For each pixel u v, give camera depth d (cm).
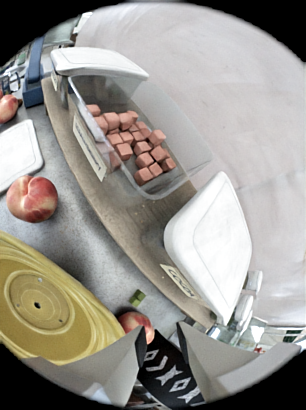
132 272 23.7
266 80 6.7
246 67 7.2
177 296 15.7
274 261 25.7
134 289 22.7
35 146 15.4
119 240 13.4
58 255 16.4
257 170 19.9
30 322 6.7
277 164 15.6
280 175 16.0
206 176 31.2
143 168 14.9
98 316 10.8
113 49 16.8
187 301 16.6
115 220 13.7
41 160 16.3
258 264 31.5
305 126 6.6
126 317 16.3
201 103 18.8
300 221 14.9
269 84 6.8
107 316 8.5
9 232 11.0
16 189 9.3
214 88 14.7
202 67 12.5
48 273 10.0
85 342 8.9
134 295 21.8
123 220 14.2
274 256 25.0
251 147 18.1
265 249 26.6
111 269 21.4
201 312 17.8
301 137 8.6
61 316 11.9
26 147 14.0
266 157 16.8
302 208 13.8
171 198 19.6
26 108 13.2
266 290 32.2
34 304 9.8
